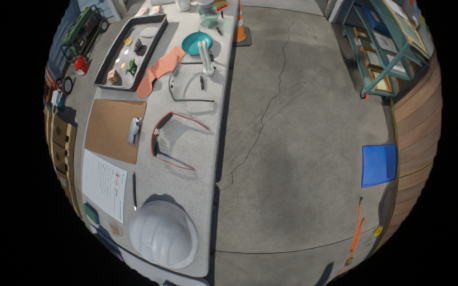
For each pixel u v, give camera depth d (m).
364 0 1.419
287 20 1.836
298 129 1.316
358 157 1.206
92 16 1.494
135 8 2.042
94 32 1.909
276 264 0.856
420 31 0.698
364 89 1.365
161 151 0.516
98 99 0.586
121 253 0.298
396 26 0.780
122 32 0.706
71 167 1.007
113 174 0.467
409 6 0.734
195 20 0.766
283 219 1.033
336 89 1.469
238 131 1.309
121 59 0.672
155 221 0.323
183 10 0.789
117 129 0.536
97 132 0.525
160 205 0.421
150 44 0.641
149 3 0.866
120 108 0.571
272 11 1.901
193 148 0.524
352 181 1.125
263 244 0.948
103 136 0.521
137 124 0.546
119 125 0.543
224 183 1.148
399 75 0.995
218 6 0.776
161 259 0.260
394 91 1.309
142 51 0.686
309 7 1.984
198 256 0.371
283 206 1.076
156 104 0.584
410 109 1.064
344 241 0.888
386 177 1.089
